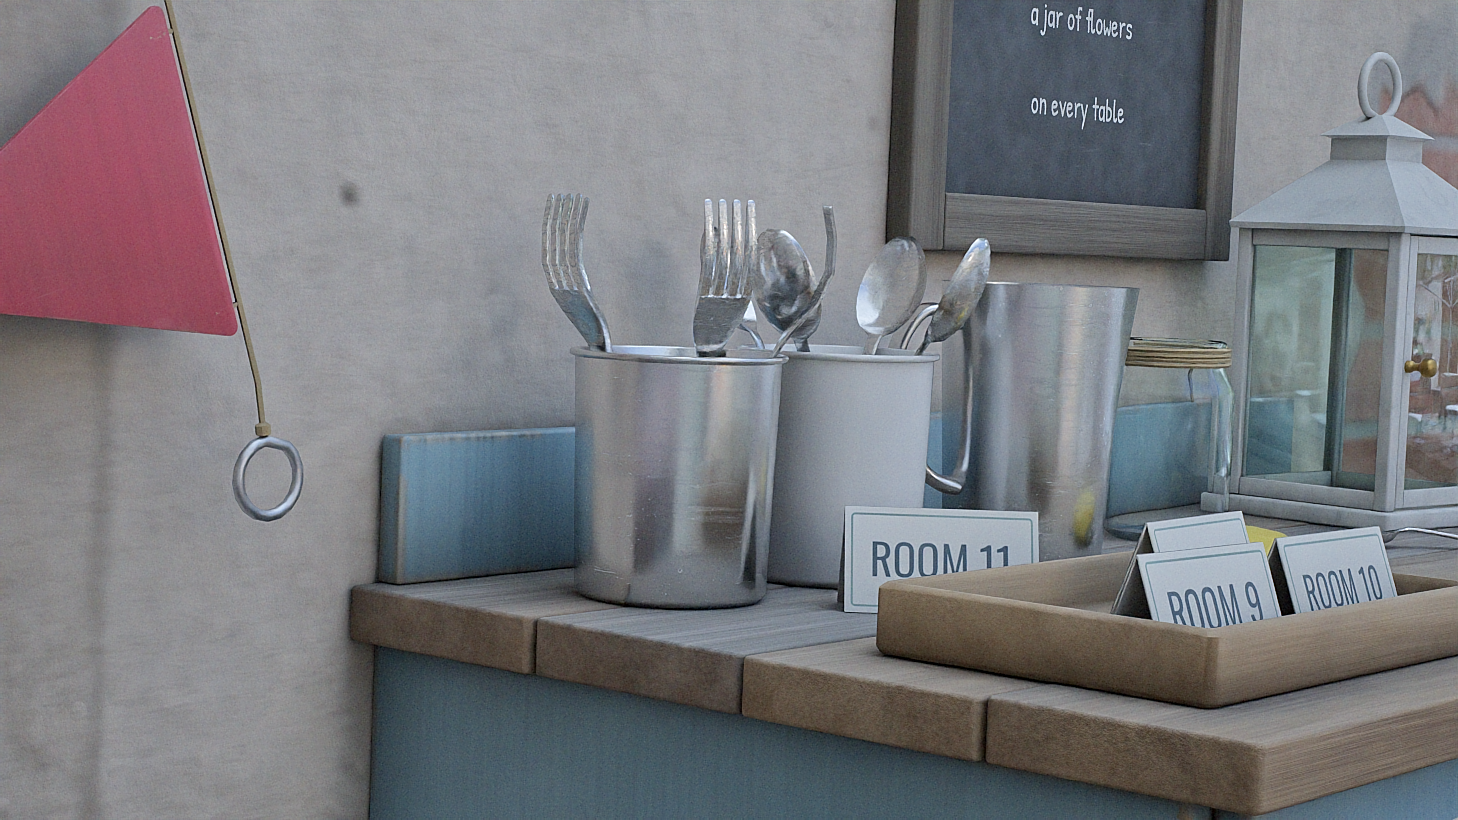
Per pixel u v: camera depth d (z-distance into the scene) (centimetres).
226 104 113.3
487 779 117.3
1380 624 106.4
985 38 154.6
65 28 106.8
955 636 103.9
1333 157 170.8
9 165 100.7
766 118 141.2
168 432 112.3
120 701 111.4
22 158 101.1
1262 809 90.6
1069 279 165.2
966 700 98.1
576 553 119.8
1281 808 91.8
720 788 108.2
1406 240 162.9
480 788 117.6
